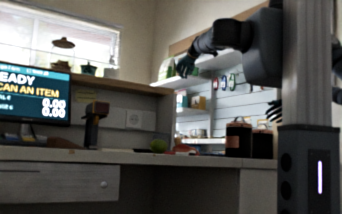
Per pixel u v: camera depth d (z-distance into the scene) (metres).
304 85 0.936
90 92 1.631
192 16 3.929
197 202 1.445
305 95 0.933
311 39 0.960
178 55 4.072
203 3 3.768
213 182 1.371
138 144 1.739
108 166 1.004
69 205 1.536
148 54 4.659
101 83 1.544
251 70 1.092
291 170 0.906
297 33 0.954
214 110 3.352
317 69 0.953
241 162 1.245
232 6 3.334
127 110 1.686
